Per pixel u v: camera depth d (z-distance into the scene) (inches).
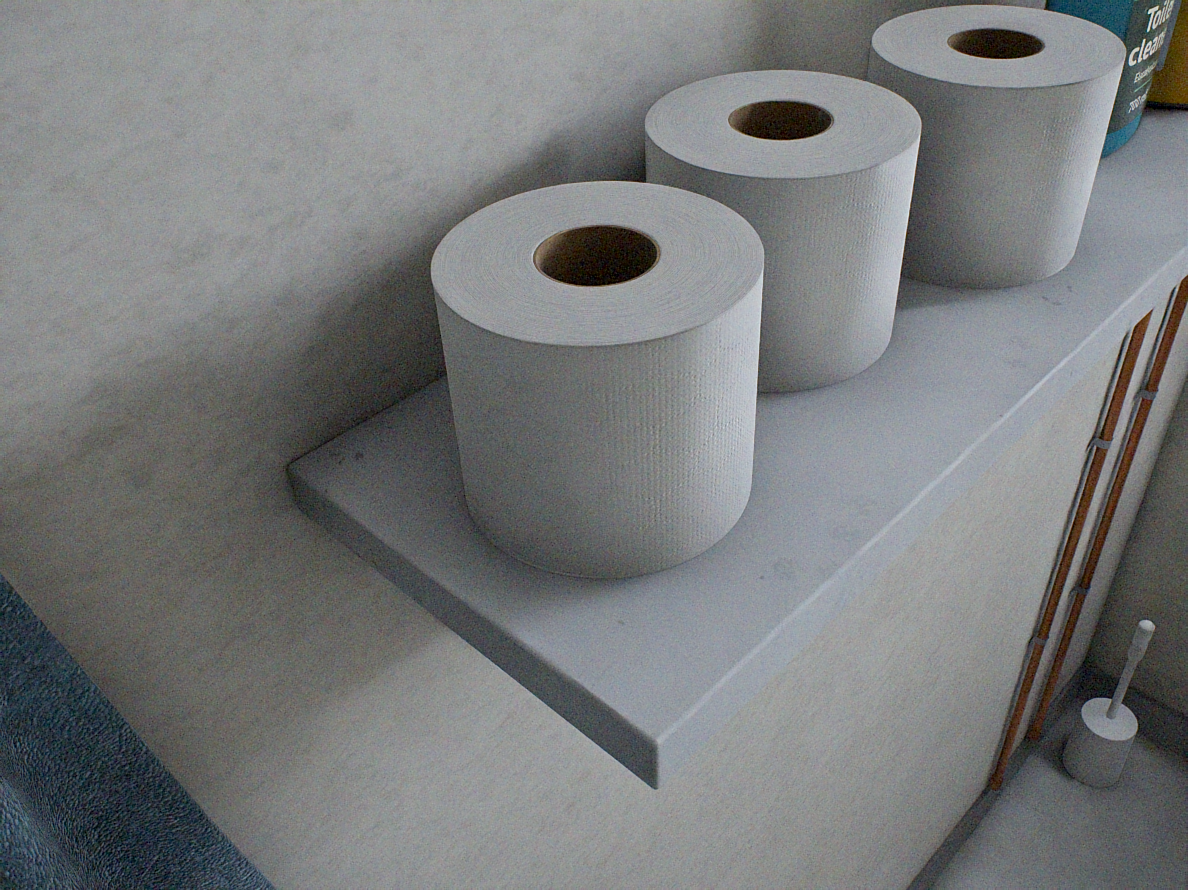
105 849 16.49
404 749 22.91
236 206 14.78
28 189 12.73
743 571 14.96
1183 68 25.64
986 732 66.82
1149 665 78.31
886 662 45.48
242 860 18.19
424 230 17.38
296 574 18.49
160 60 13.22
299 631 19.12
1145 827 75.37
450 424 17.90
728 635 14.08
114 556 15.69
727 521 15.37
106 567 15.67
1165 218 22.14
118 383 14.60
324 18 14.57
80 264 13.55
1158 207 22.52
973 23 20.50
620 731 13.27
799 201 15.98
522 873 29.26
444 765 24.28
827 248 16.52
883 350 18.81
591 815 30.88
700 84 18.76
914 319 19.68
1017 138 18.53
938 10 21.18
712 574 14.94
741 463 15.07
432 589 15.38
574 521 14.37
